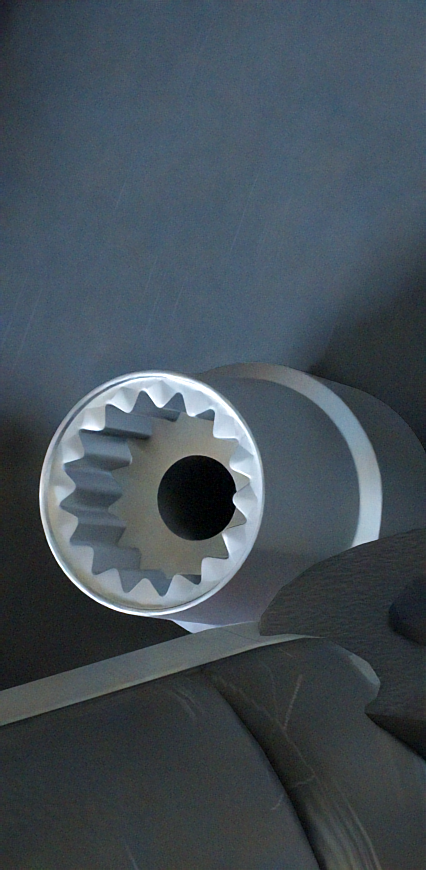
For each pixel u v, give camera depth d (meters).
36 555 0.263
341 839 0.087
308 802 0.088
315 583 0.103
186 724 0.090
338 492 0.217
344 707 0.091
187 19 0.261
